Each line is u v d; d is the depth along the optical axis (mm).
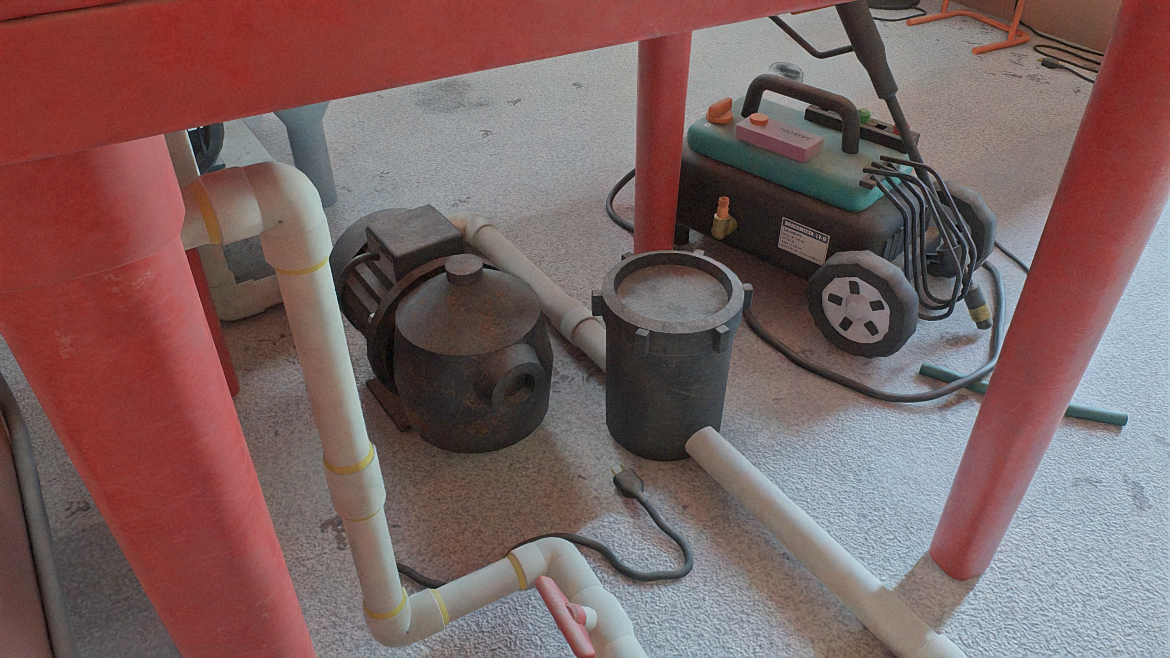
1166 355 1194
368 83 271
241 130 1436
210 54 245
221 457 372
